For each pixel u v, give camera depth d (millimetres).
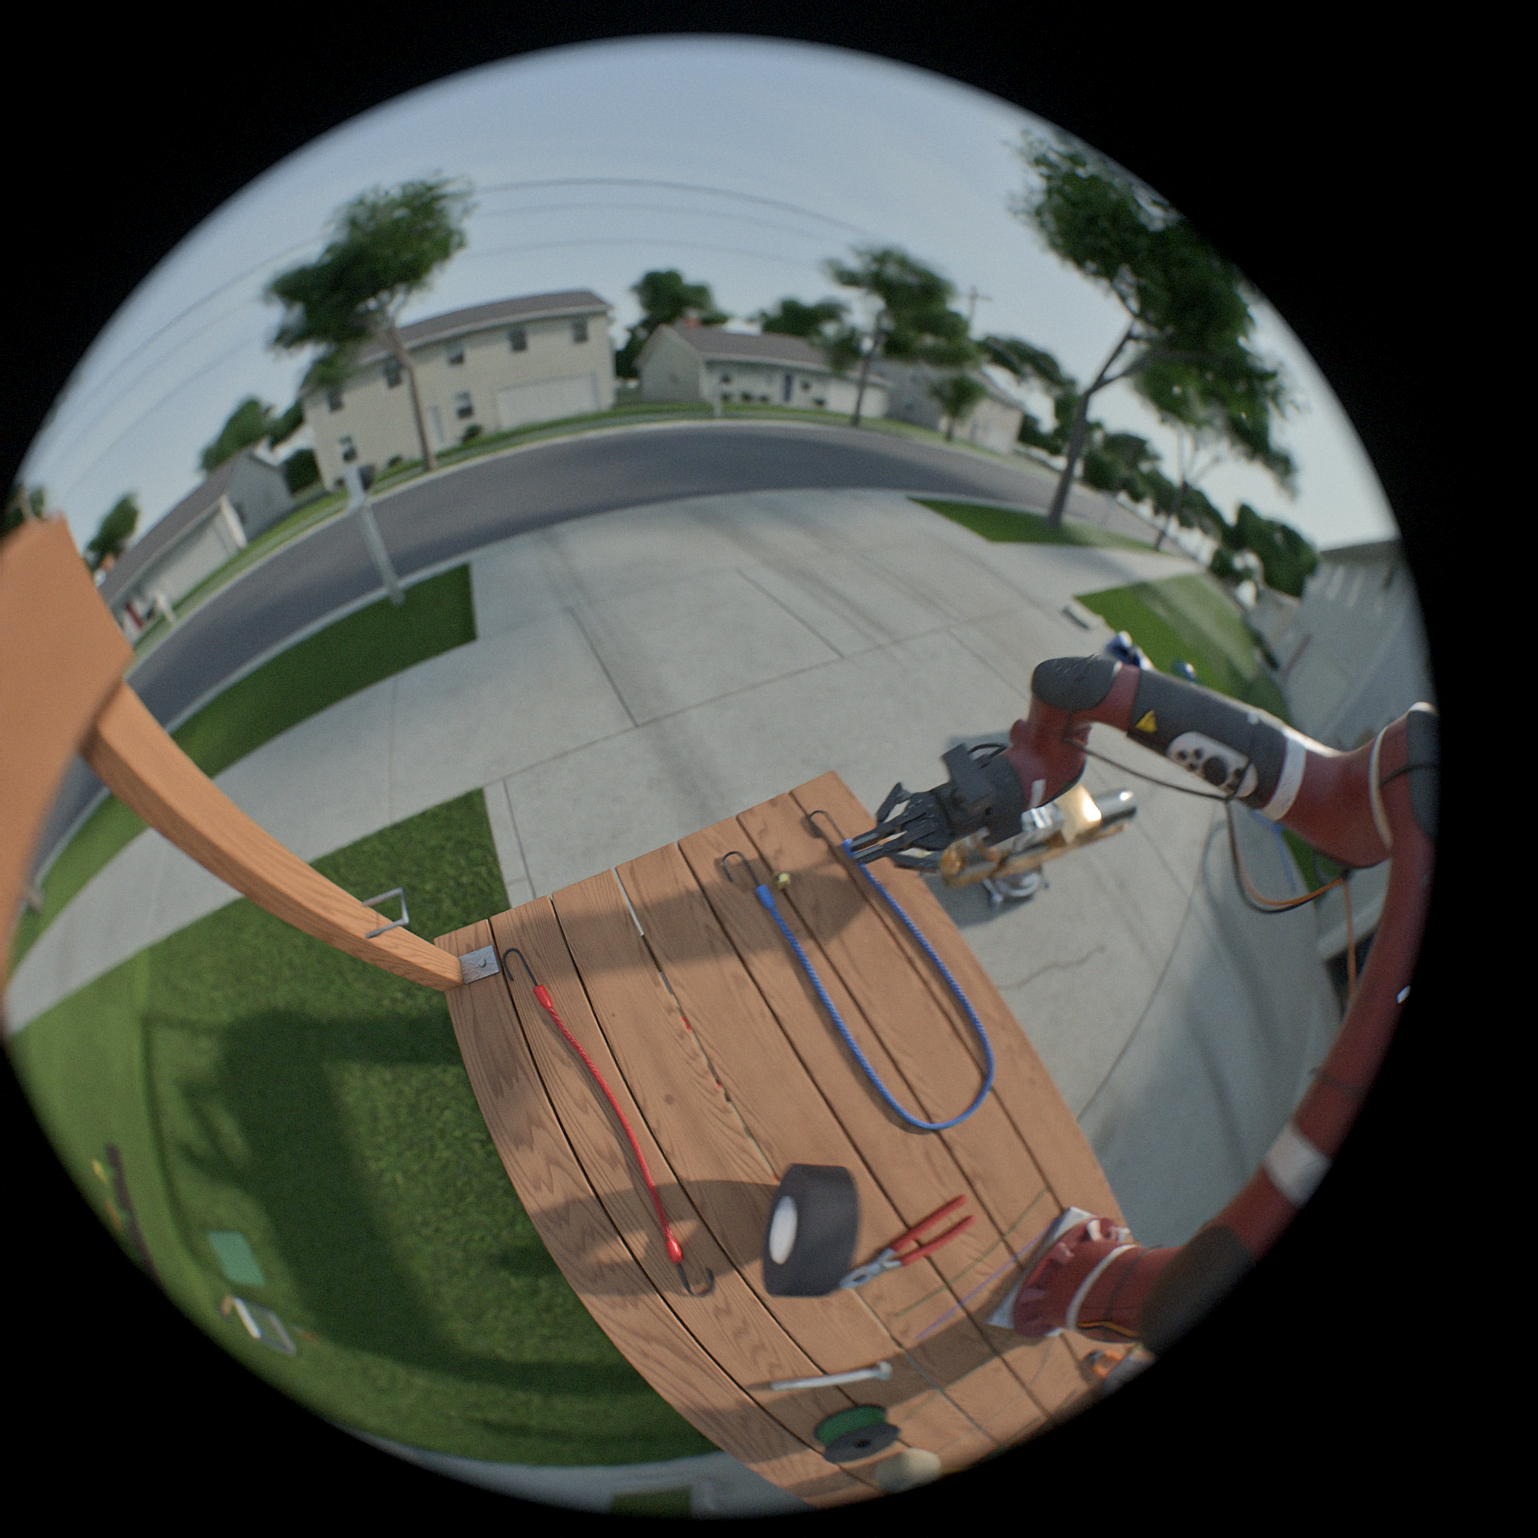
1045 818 953
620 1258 244
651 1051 405
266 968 1079
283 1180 532
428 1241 587
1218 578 23402
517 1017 426
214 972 982
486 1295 485
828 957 470
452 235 3024
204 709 2233
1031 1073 341
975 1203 248
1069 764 371
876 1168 305
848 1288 198
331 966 1151
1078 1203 192
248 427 16206
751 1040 412
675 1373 125
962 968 445
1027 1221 205
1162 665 2624
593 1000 439
